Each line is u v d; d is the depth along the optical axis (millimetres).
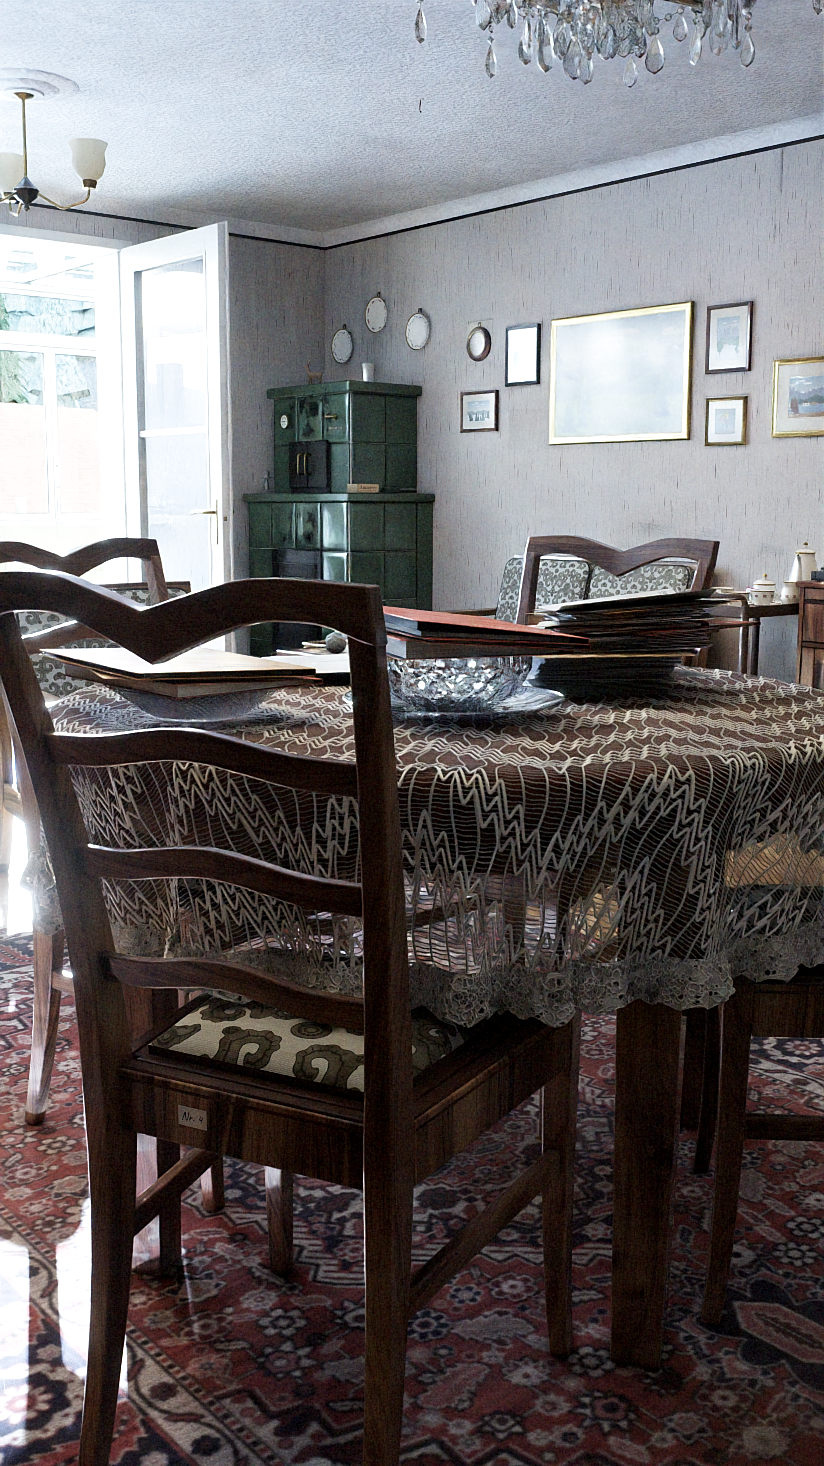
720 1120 1724
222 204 6659
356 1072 1359
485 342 6570
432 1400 1620
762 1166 2205
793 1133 1725
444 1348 1723
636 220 5820
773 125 5197
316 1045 1408
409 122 5212
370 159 5782
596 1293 1846
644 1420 1583
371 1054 1246
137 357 6627
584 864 1454
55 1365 1680
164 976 1343
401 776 1432
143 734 1241
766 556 5516
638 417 5920
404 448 6984
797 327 5285
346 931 1450
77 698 1959
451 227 6690
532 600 2757
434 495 6994
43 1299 1823
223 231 6032
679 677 2075
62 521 8806
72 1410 1595
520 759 1526
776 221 5299
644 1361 1679
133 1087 1422
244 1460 1513
